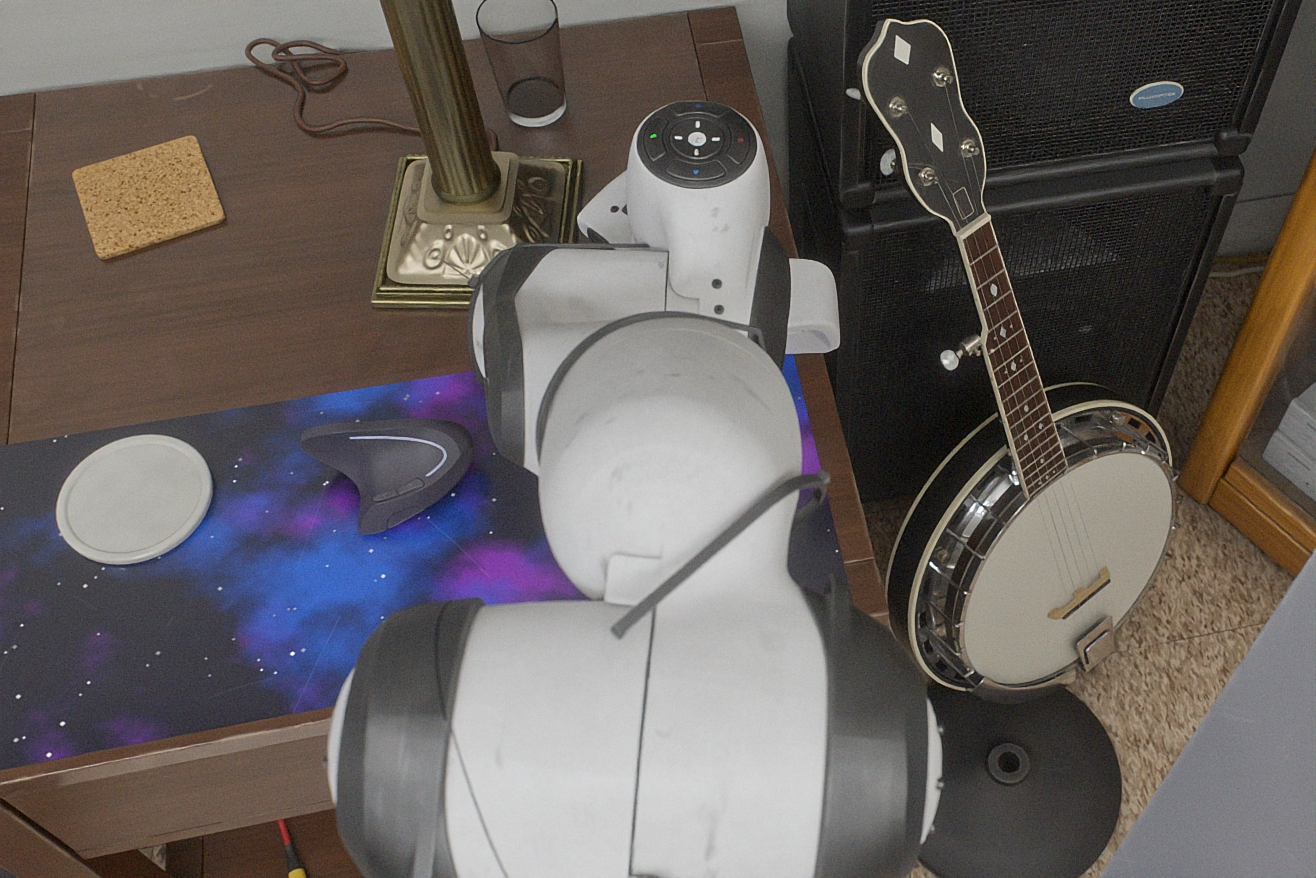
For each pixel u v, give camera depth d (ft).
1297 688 2.158
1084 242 4.780
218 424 3.781
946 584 4.872
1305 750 2.202
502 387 2.342
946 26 3.917
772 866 1.739
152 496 3.642
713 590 1.858
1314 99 5.927
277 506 3.666
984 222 4.022
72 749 3.330
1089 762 5.279
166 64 4.570
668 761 1.698
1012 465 4.656
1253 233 6.534
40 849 3.622
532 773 1.681
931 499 4.797
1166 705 5.514
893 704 1.781
